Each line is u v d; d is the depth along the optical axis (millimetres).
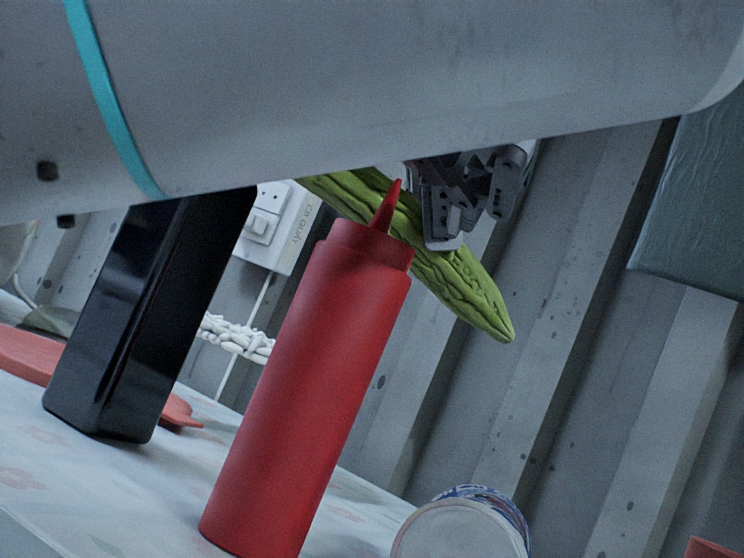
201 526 451
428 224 514
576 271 860
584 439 832
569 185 914
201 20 135
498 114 160
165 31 135
